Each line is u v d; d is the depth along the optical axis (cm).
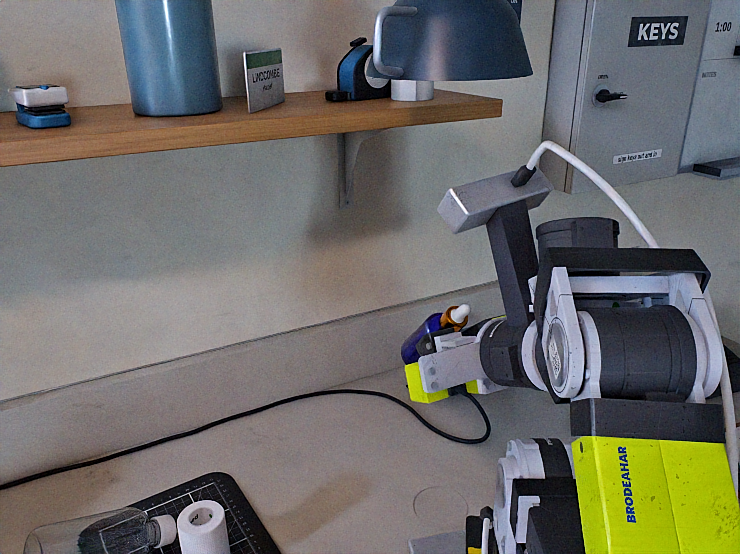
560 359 32.8
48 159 46.4
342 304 88.1
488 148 90.4
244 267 78.8
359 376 91.6
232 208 75.3
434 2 41.5
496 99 64.0
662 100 92.9
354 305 89.2
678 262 34.5
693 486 29.1
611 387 31.6
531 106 91.4
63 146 46.5
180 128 50.0
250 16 68.3
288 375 85.4
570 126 88.5
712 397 85.3
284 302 83.5
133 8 51.6
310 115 55.0
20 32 59.0
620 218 109.9
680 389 31.3
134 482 71.8
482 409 79.2
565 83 87.7
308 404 85.9
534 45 87.7
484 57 41.3
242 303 80.5
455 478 71.6
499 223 43.0
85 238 68.5
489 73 41.4
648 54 88.2
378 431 80.0
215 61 56.7
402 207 87.0
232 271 78.3
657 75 90.6
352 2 73.2
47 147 46.1
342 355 88.6
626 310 33.0
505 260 43.7
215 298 78.5
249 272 79.4
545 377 41.2
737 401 85.1
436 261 93.5
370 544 62.8
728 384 34.8
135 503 68.2
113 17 62.2
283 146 75.5
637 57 87.4
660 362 31.1
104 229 69.1
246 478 72.1
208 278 77.1
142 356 76.6
